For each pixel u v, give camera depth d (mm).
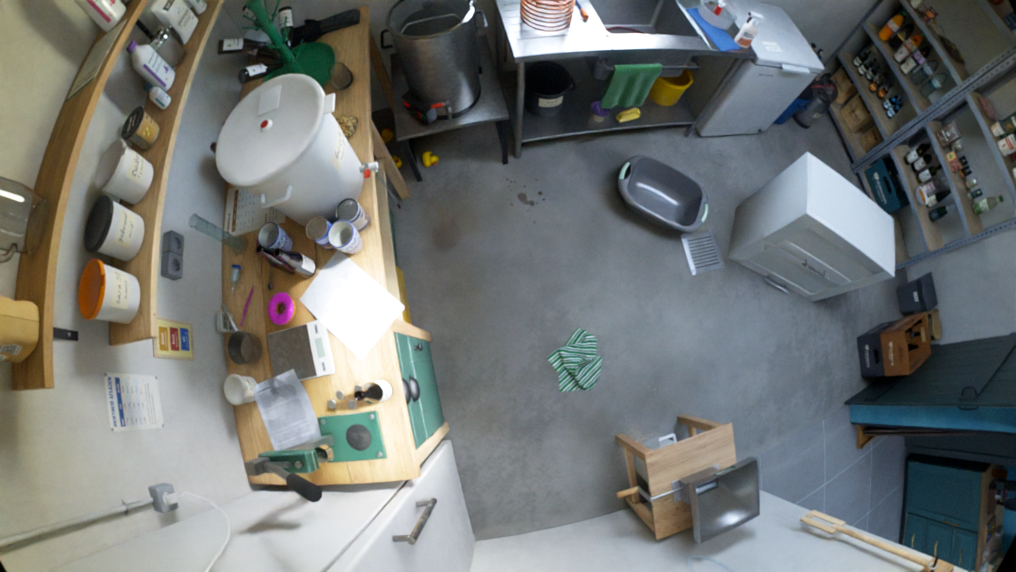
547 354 1948
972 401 743
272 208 1223
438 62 1330
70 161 361
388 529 742
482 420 1879
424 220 2113
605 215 2105
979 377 819
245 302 1150
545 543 1570
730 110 1878
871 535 609
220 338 1105
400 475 1031
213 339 1063
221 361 1081
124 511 451
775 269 1883
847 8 1429
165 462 668
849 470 1689
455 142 2218
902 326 1493
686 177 1946
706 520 1116
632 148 2199
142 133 641
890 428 1449
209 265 1110
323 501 926
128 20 451
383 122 2264
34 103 323
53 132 388
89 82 405
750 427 1822
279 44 1137
